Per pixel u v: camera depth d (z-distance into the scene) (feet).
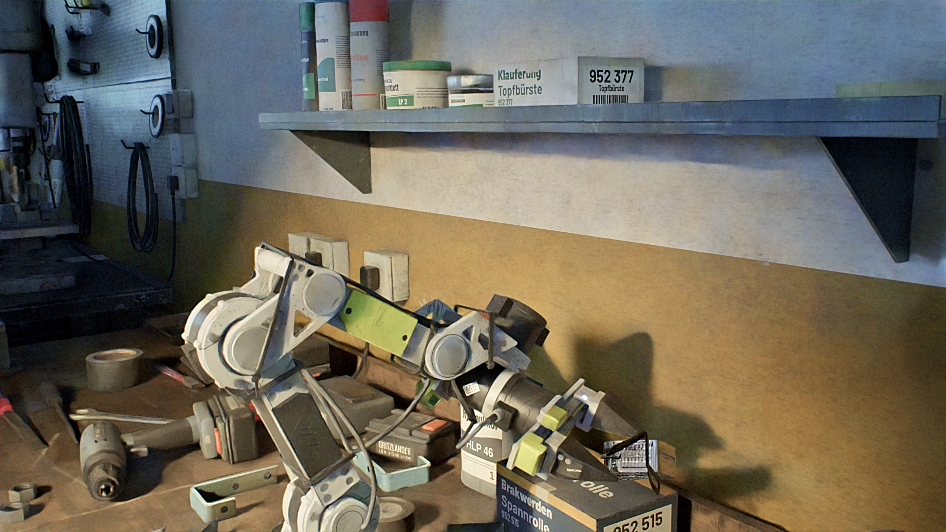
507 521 3.494
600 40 3.607
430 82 4.079
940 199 2.575
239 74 6.714
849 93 2.304
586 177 3.768
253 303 2.414
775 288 3.068
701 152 3.258
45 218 8.387
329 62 4.727
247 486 3.890
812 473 3.034
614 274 3.700
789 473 3.110
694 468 3.466
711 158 3.224
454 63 4.447
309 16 4.925
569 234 3.898
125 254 10.015
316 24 4.741
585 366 3.915
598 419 2.968
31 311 7.698
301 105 5.914
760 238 3.093
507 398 2.880
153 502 3.797
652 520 3.156
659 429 3.595
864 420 2.853
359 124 4.182
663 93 3.371
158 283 8.482
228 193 7.192
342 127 4.322
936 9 2.522
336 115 4.358
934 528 2.706
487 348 2.852
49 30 10.639
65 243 11.333
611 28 3.550
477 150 4.376
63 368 5.867
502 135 4.201
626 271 3.641
